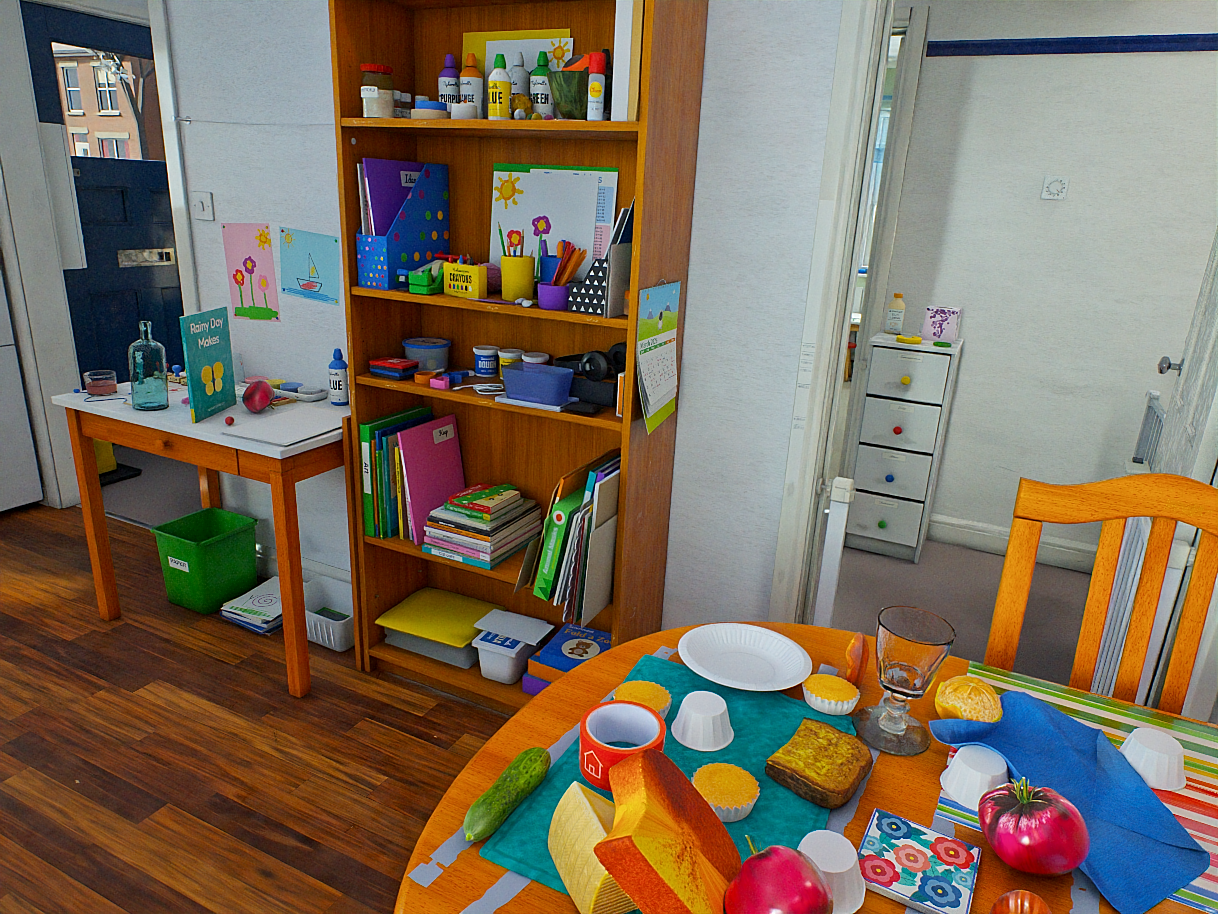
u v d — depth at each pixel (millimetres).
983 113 3028
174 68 2464
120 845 1712
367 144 1983
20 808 1797
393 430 2181
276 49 2278
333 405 2391
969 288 3204
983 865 798
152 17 2426
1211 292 2121
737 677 1081
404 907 719
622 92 1591
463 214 2132
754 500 2001
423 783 1934
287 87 2296
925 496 3236
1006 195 3065
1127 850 824
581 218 1970
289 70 2277
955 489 3428
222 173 2491
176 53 2445
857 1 1603
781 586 2009
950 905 739
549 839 781
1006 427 3278
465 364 2256
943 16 3003
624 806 695
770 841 809
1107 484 1166
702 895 675
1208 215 2816
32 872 1636
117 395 2378
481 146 2056
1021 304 3139
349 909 1590
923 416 3092
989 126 3031
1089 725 1026
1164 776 916
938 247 3214
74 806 1810
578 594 1806
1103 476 3171
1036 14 2879
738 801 827
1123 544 2057
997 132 3025
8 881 1613
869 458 3224
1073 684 1212
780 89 1726
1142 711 1061
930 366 3034
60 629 2496
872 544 3350
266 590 2698
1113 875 792
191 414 2143
